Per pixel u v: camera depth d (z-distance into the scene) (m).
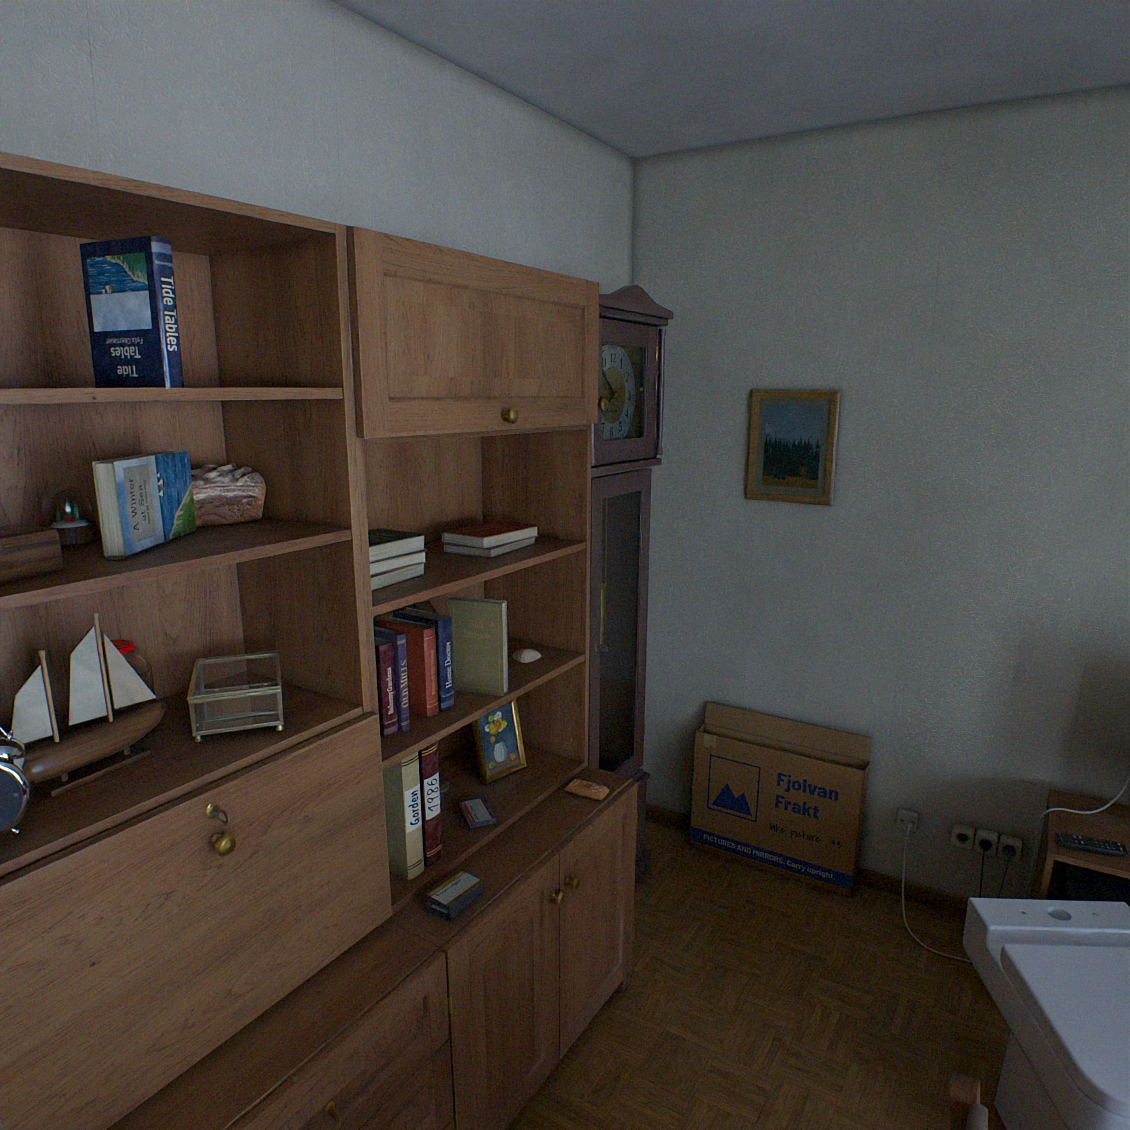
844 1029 2.127
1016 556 2.319
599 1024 2.154
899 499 2.470
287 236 1.240
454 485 2.082
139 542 1.126
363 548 1.367
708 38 1.762
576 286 1.800
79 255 1.218
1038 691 2.357
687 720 3.052
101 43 1.223
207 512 1.352
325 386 1.307
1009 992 1.686
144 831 1.054
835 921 2.580
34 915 0.939
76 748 1.109
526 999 1.748
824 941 2.484
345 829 1.385
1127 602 2.185
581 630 2.097
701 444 2.795
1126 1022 1.501
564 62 1.902
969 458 2.337
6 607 0.895
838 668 2.686
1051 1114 1.623
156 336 1.021
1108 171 2.010
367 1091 1.316
